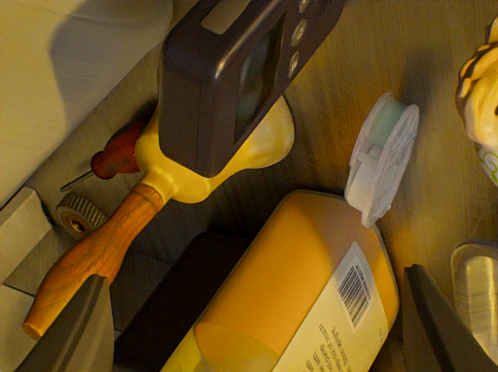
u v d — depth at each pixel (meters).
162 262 0.645
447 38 0.374
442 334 0.123
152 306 0.543
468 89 0.297
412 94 0.406
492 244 0.417
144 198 0.433
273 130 0.459
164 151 0.334
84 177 0.591
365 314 0.481
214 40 0.294
